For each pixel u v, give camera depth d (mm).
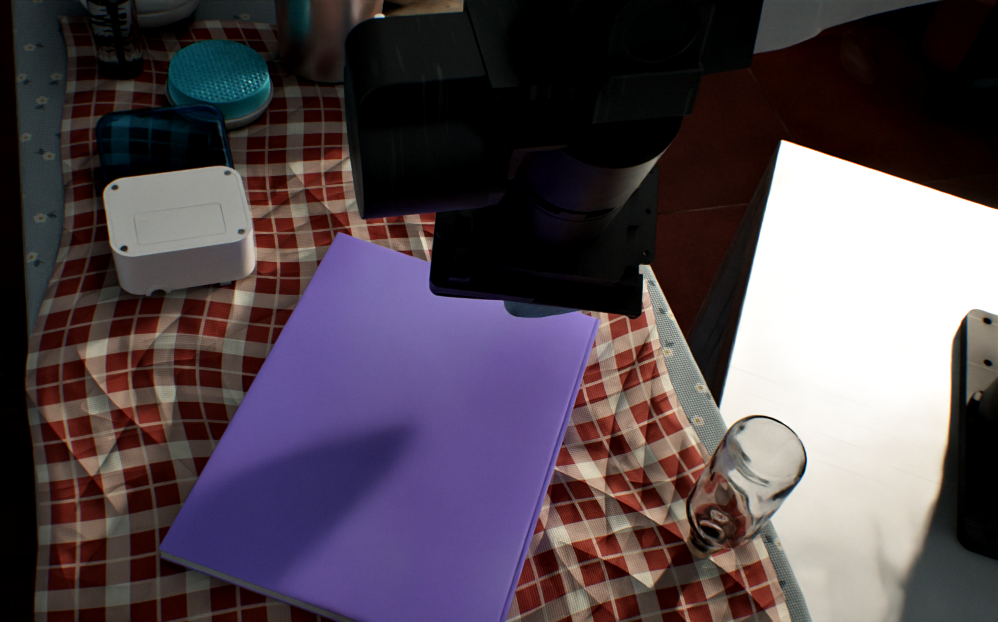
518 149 383
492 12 386
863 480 698
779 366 746
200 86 707
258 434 573
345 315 631
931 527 684
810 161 884
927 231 853
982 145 2235
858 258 823
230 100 704
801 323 774
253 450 567
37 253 640
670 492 602
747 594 569
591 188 410
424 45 374
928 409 742
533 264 486
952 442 728
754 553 585
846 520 678
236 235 619
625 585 564
